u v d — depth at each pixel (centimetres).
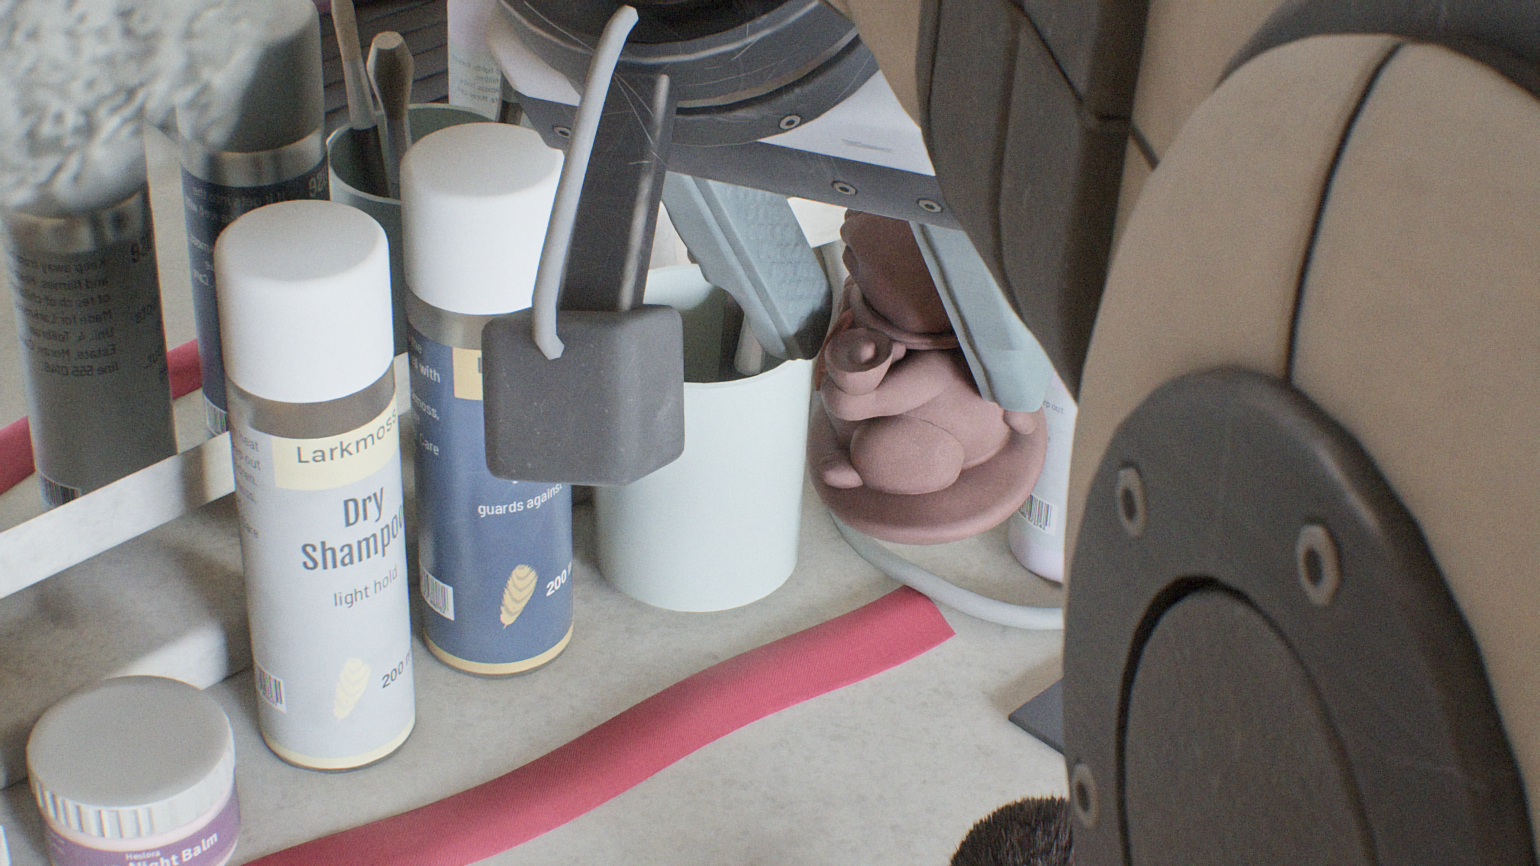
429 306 79.6
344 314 74.1
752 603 90.2
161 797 75.9
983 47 15.6
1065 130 14.7
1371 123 9.8
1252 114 10.7
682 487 86.4
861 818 82.0
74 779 76.4
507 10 41.6
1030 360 55.1
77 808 75.9
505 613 85.2
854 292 58.0
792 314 56.5
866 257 56.0
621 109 40.9
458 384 80.5
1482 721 8.9
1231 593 10.5
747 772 83.5
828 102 43.0
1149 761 11.4
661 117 40.9
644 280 41.0
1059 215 14.9
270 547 78.3
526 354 39.9
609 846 80.7
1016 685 87.2
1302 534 9.7
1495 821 8.8
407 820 81.0
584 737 84.4
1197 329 10.9
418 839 80.2
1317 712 9.8
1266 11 12.9
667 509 87.1
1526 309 8.8
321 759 82.4
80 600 85.8
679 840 81.0
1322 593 9.6
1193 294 11.0
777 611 89.9
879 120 43.4
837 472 57.6
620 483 39.8
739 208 52.5
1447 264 9.2
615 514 88.4
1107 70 14.1
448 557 84.3
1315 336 9.9
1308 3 11.2
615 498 88.0
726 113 42.6
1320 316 9.9
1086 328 15.2
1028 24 14.9
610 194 40.8
